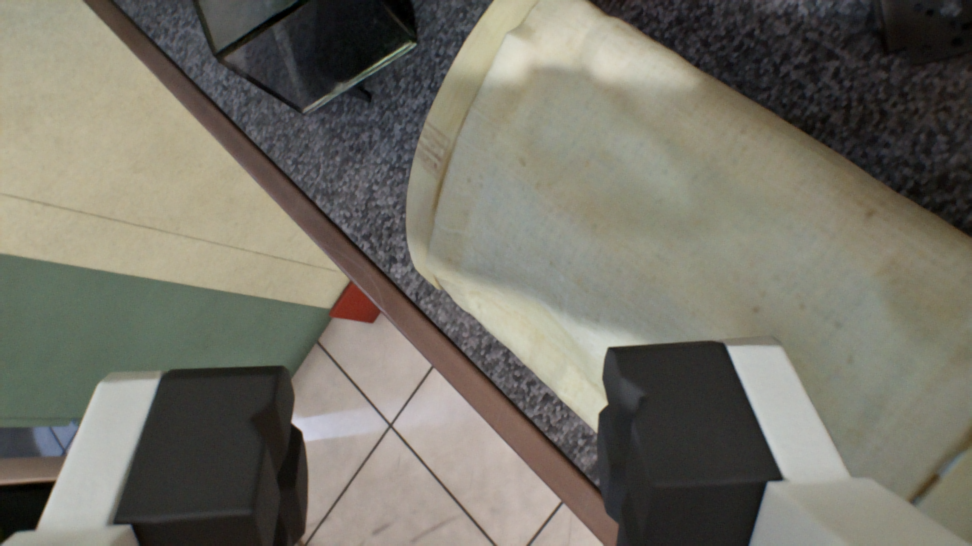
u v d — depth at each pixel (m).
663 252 0.194
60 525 0.057
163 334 1.234
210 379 0.069
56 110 0.846
